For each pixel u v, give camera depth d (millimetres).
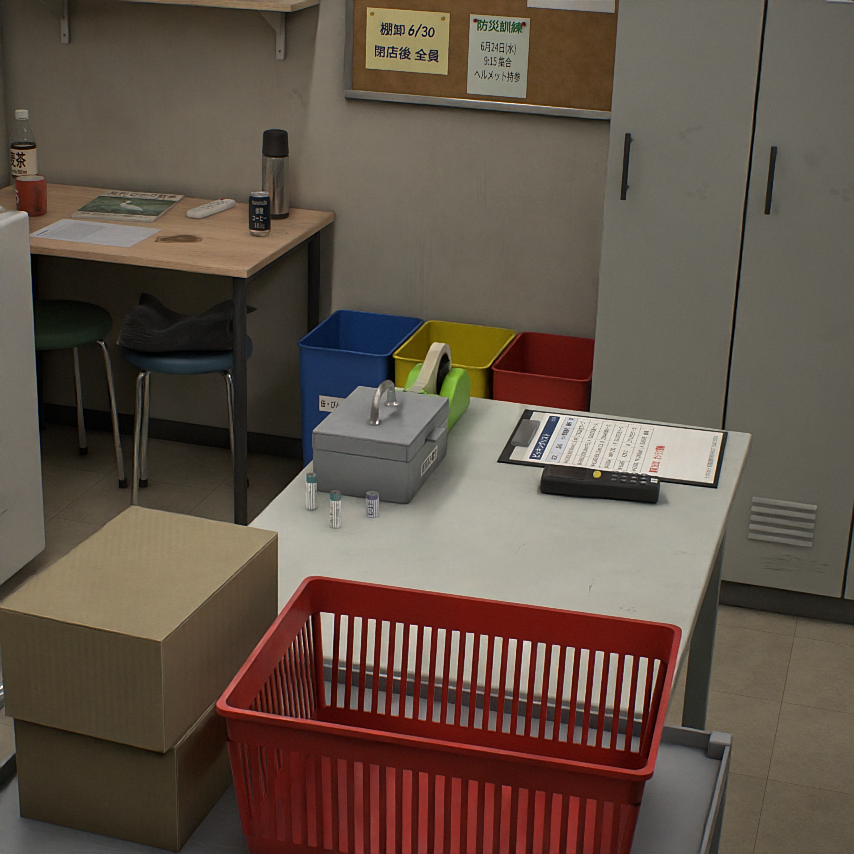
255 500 4272
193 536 1587
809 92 3344
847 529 3628
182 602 1458
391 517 2235
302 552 2123
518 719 1717
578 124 4021
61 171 4461
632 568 2111
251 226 4000
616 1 3875
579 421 2594
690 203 3488
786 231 3451
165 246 3897
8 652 1452
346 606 1625
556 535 2198
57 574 1501
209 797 1535
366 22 4063
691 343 3589
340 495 2183
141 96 4322
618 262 3575
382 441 2253
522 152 4083
